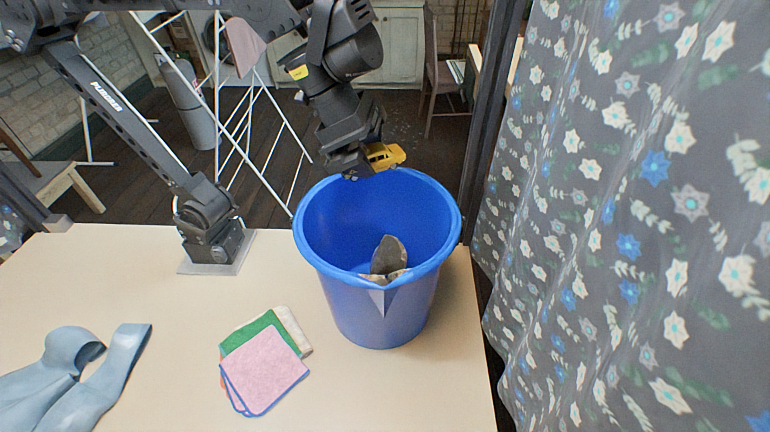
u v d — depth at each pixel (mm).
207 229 717
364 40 366
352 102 427
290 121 2960
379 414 590
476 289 1741
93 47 2775
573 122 369
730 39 199
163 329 702
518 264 525
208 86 3449
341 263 760
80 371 640
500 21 509
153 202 2217
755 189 195
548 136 448
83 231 900
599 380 317
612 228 305
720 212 217
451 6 3391
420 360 656
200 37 3127
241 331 666
